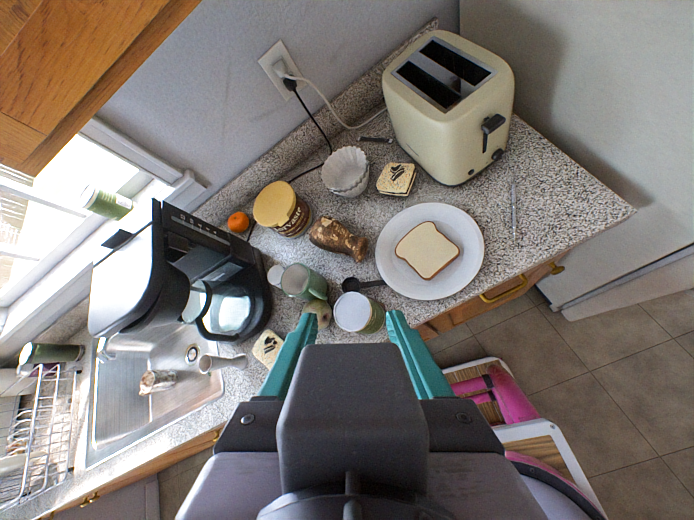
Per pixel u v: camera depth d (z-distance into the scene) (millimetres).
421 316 554
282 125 744
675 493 894
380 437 51
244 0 510
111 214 746
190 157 720
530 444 357
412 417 53
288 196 681
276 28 563
